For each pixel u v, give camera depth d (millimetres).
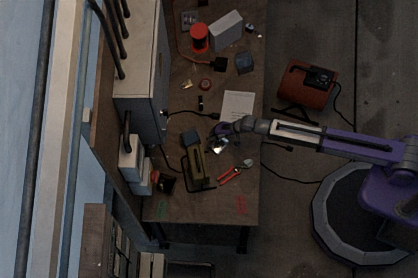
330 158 3891
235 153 3146
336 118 3933
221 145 3152
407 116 3839
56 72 1672
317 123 3932
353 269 3739
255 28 3256
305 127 2809
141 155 2591
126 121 2378
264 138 4011
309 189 3882
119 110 2399
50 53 2772
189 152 3014
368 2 4038
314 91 3700
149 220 3177
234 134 2987
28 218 2372
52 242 1581
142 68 2280
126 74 2290
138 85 2270
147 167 2728
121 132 2517
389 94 3890
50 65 2780
